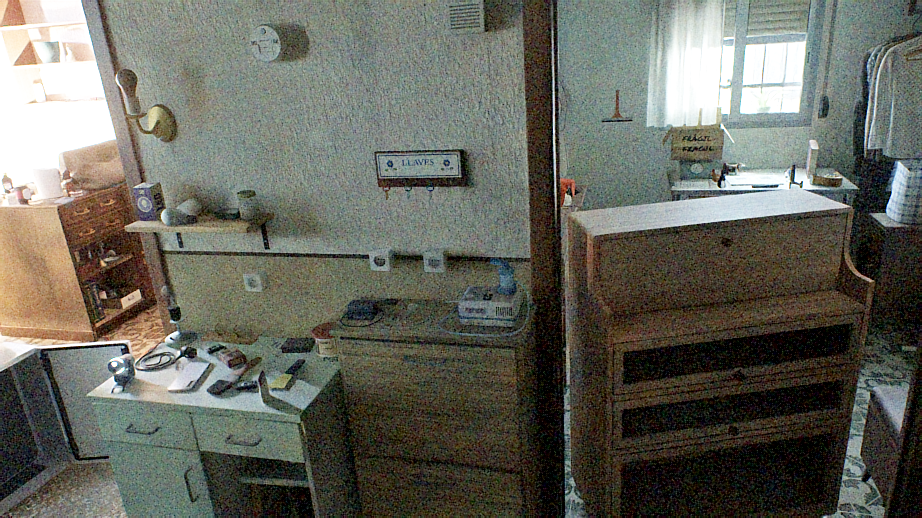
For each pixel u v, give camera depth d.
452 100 1.831
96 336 4.174
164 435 1.965
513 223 1.914
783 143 4.101
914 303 3.467
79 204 4.022
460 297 2.048
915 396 1.828
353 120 1.931
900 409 2.192
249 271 2.198
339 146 1.973
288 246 2.149
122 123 2.133
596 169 4.467
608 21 4.116
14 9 5.154
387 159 1.926
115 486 2.763
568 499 2.484
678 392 1.900
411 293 2.089
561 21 4.189
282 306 2.243
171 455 1.988
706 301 1.948
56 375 2.786
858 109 3.788
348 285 2.142
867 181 3.802
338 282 2.148
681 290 1.925
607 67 4.215
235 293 2.277
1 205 3.971
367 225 2.044
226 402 1.887
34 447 2.952
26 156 5.740
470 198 1.921
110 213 4.263
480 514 2.004
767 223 1.885
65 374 2.785
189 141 2.106
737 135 4.155
